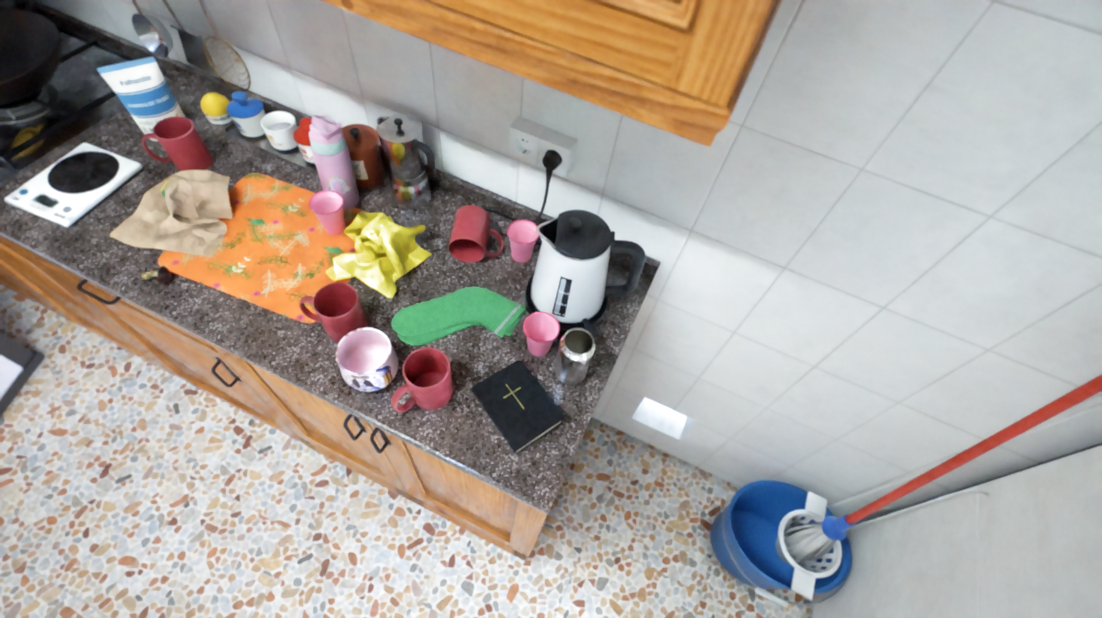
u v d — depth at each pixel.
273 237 1.118
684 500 1.816
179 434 1.757
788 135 0.815
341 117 1.243
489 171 1.167
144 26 1.196
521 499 0.894
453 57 0.973
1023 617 0.967
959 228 0.812
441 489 1.278
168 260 1.060
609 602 1.622
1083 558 0.909
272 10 1.076
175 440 1.746
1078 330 0.857
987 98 0.668
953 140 0.721
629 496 1.804
